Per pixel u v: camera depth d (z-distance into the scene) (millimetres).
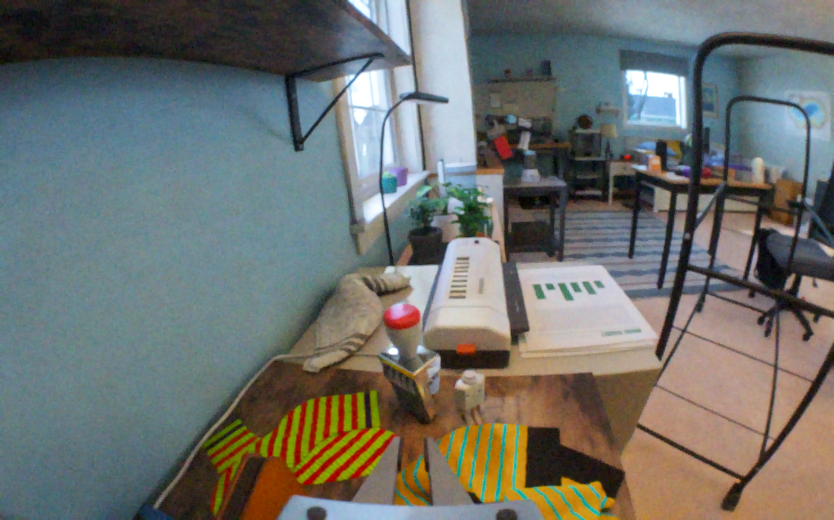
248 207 436
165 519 133
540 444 269
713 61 3167
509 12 2938
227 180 389
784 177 2386
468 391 299
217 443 280
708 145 1756
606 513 183
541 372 397
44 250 140
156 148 266
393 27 1421
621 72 3649
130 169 234
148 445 218
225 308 380
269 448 276
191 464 248
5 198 97
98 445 158
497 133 1991
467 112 1652
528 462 252
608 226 3038
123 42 167
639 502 649
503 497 221
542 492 206
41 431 102
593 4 2457
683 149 3285
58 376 138
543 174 4210
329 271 695
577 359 407
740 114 3339
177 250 304
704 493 572
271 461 140
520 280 640
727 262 1938
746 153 3398
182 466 254
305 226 600
